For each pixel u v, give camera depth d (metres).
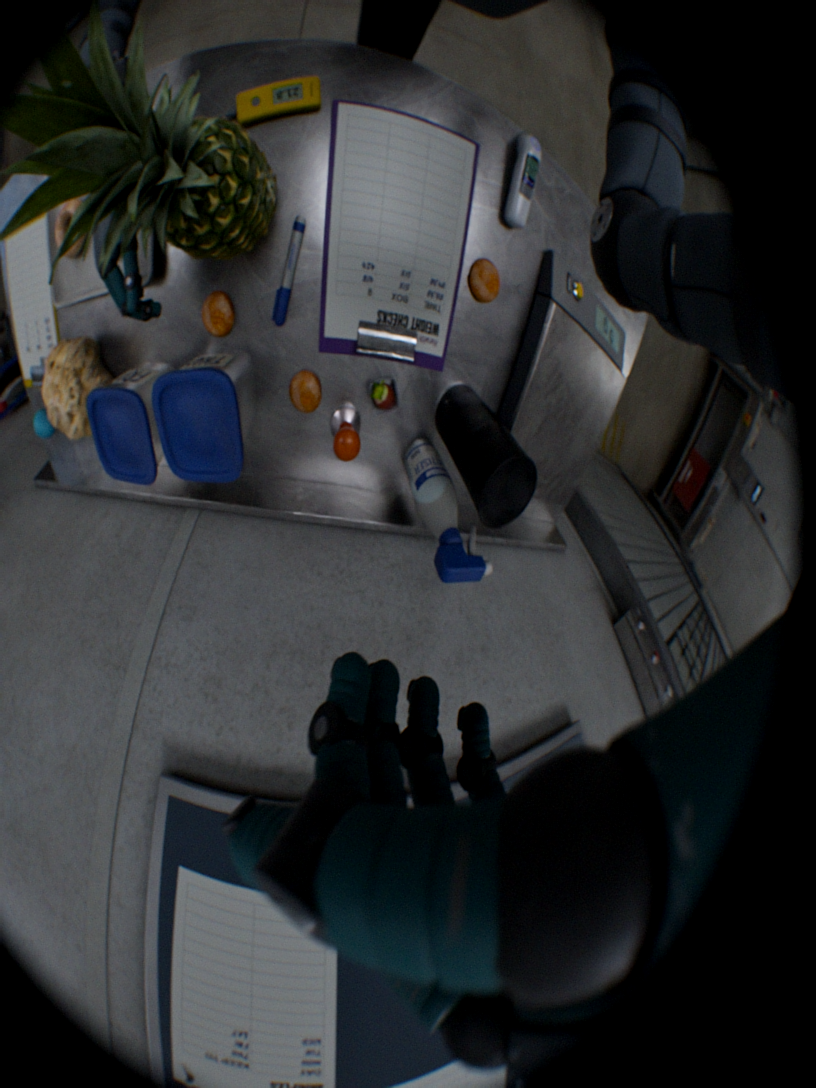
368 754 0.069
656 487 1.664
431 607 0.408
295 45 0.102
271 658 0.316
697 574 0.755
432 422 0.451
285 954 0.098
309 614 0.367
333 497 0.504
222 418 0.302
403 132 0.184
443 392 0.414
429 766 0.069
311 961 0.097
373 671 0.088
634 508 0.979
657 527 0.997
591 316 0.261
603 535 0.551
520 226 0.223
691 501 1.013
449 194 0.230
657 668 0.259
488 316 0.333
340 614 0.376
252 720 0.263
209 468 0.343
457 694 0.318
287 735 0.261
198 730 0.238
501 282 0.297
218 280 0.298
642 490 1.697
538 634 0.395
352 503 0.502
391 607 0.397
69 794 0.120
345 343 0.369
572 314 0.263
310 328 0.356
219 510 0.452
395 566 0.450
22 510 0.315
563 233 0.220
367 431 0.462
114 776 0.164
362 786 0.050
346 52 0.113
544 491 0.466
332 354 0.381
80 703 0.193
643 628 0.336
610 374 0.292
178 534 0.402
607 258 0.078
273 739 0.255
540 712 0.298
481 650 0.367
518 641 0.383
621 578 0.465
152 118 0.052
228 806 0.183
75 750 0.156
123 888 0.092
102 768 0.163
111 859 0.105
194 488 0.452
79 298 0.229
